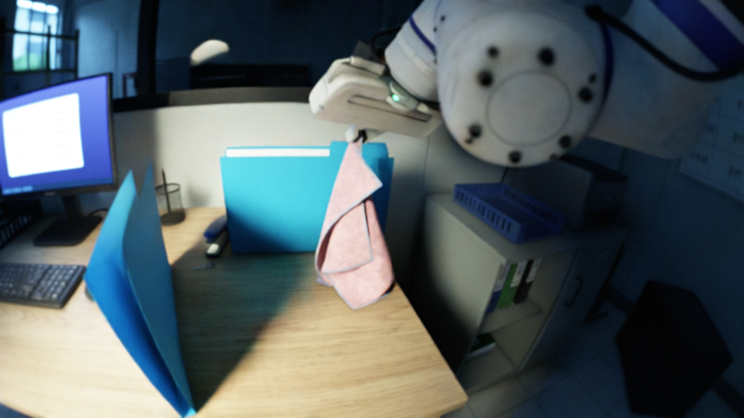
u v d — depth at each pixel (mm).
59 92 407
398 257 1168
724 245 741
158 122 720
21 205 534
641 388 754
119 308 204
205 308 425
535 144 149
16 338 207
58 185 469
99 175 514
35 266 350
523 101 130
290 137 869
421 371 358
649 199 1271
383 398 315
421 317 1144
